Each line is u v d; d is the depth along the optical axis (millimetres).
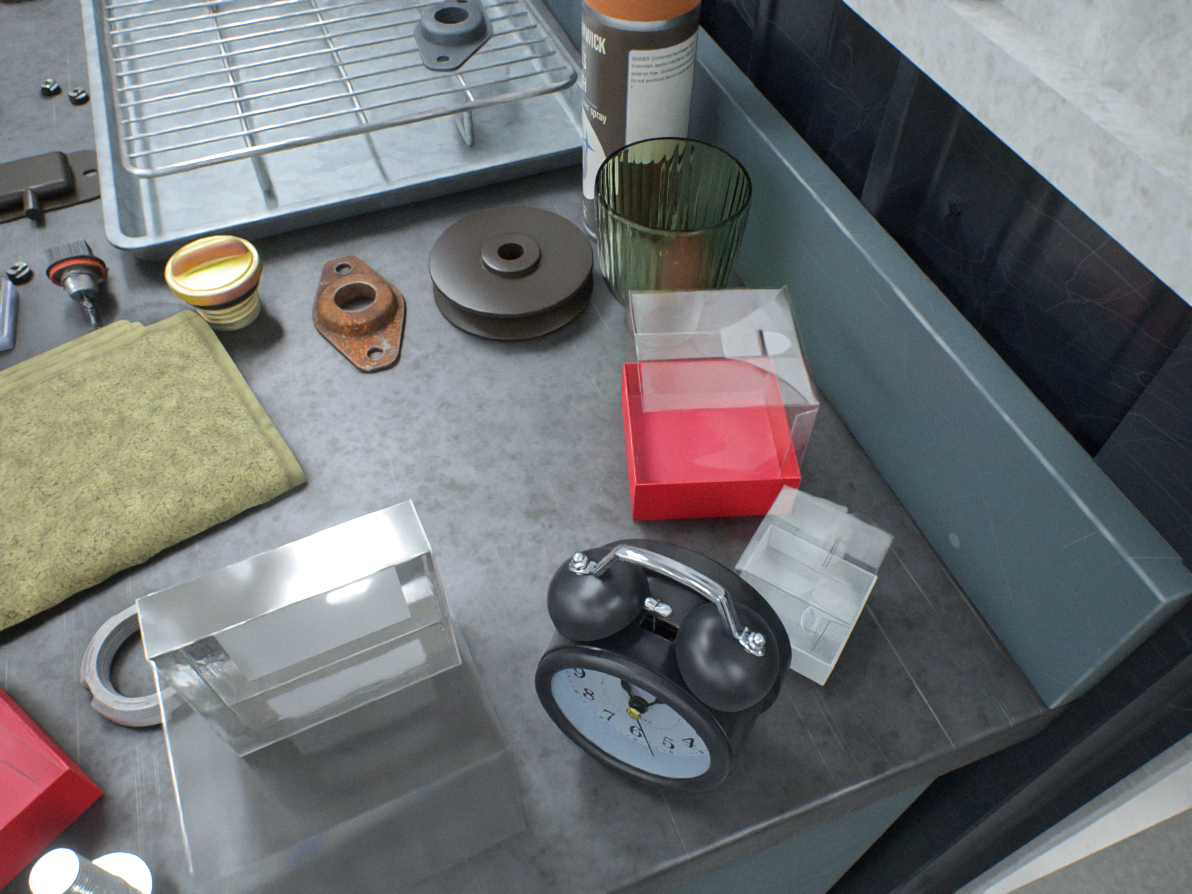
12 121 665
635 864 351
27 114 671
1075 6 322
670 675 304
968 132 391
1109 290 344
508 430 486
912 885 649
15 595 408
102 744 380
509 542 442
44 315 539
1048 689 385
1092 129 305
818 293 474
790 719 387
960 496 406
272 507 454
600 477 466
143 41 627
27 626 414
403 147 641
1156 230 293
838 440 482
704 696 294
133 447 459
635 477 427
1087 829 1213
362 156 635
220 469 450
